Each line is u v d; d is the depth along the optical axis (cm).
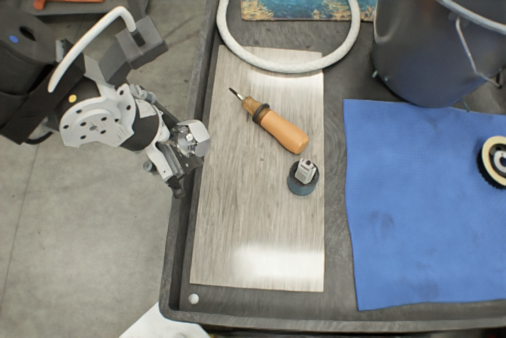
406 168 65.9
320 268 58.9
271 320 49.9
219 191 63.5
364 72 73.9
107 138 37.2
